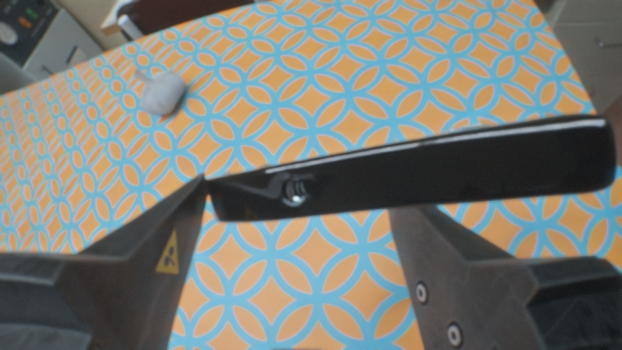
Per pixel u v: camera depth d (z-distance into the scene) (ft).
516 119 0.995
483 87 1.069
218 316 0.935
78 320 0.169
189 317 0.949
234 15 1.505
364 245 0.940
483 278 0.223
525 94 1.025
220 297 0.958
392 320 0.840
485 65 1.105
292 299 0.917
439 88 1.101
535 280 0.167
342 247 0.950
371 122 1.098
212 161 1.164
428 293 0.309
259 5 1.498
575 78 1.007
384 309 0.856
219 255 1.014
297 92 1.212
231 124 1.214
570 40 2.148
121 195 1.196
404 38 1.226
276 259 0.974
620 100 3.547
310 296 0.911
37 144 1.501
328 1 1.407
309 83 1.219
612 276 0.167
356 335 0.842
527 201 0.883
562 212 0.842
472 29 1.187
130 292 0.237
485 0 1.247
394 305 0.855
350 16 1.335
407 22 1.261
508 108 1.017
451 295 0.267
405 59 1.181
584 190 0.165
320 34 1.320
